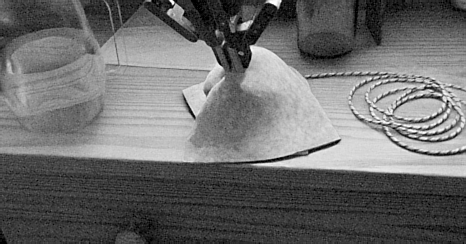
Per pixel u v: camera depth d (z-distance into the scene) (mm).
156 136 565
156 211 588
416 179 488
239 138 522
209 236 596
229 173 523
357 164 502
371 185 500
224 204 564
